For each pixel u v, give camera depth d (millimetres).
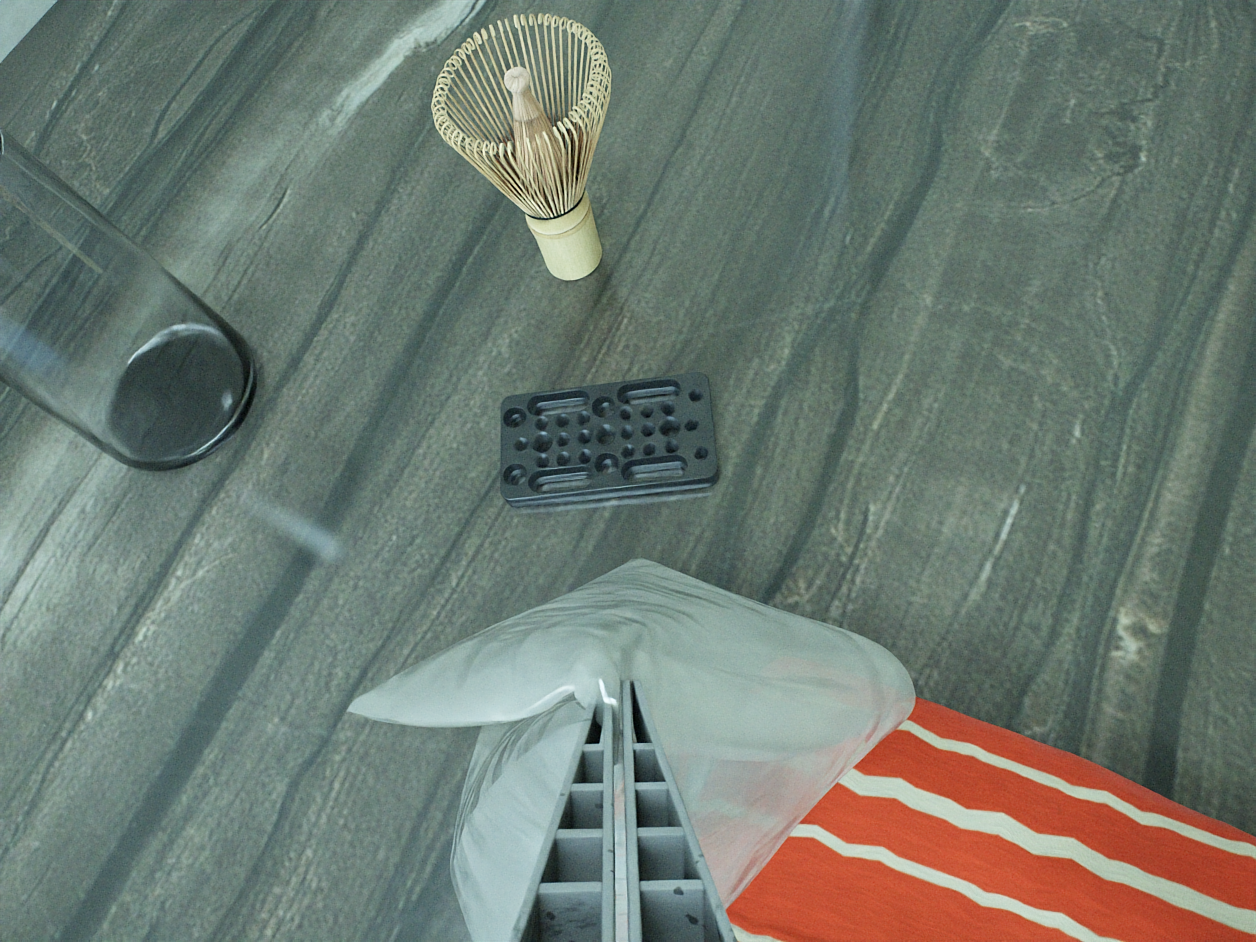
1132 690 310
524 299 415
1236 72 402
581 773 166
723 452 369
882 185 408
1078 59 418
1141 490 336
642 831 144
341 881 327
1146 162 391
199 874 336
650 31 469
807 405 371
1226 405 344
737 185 421
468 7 498
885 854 284
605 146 443
